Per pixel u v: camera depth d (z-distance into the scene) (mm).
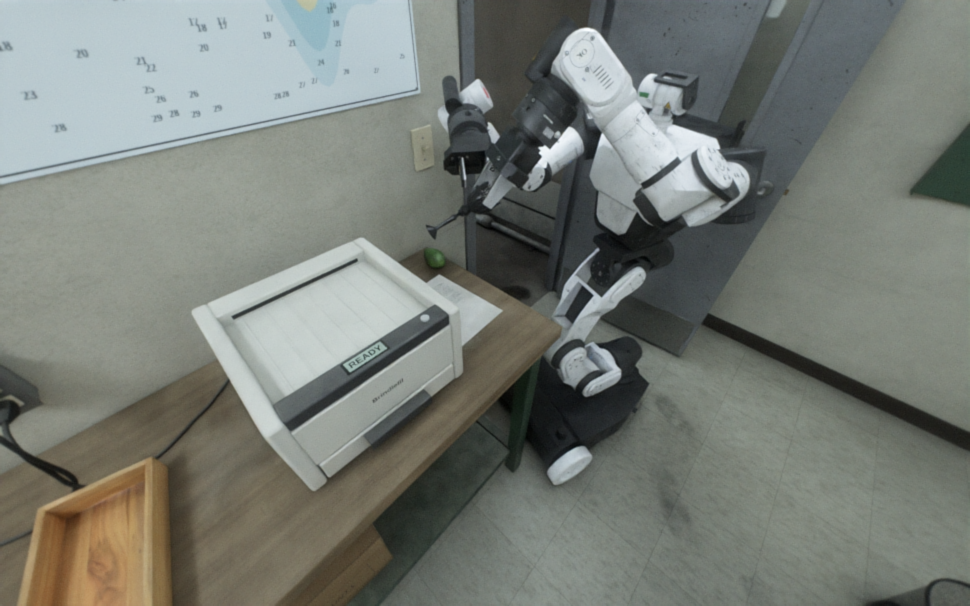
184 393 774
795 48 1102
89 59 502
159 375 773
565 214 2006
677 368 1948
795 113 1181
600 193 990
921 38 1161
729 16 1156
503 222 2953
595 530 1370
